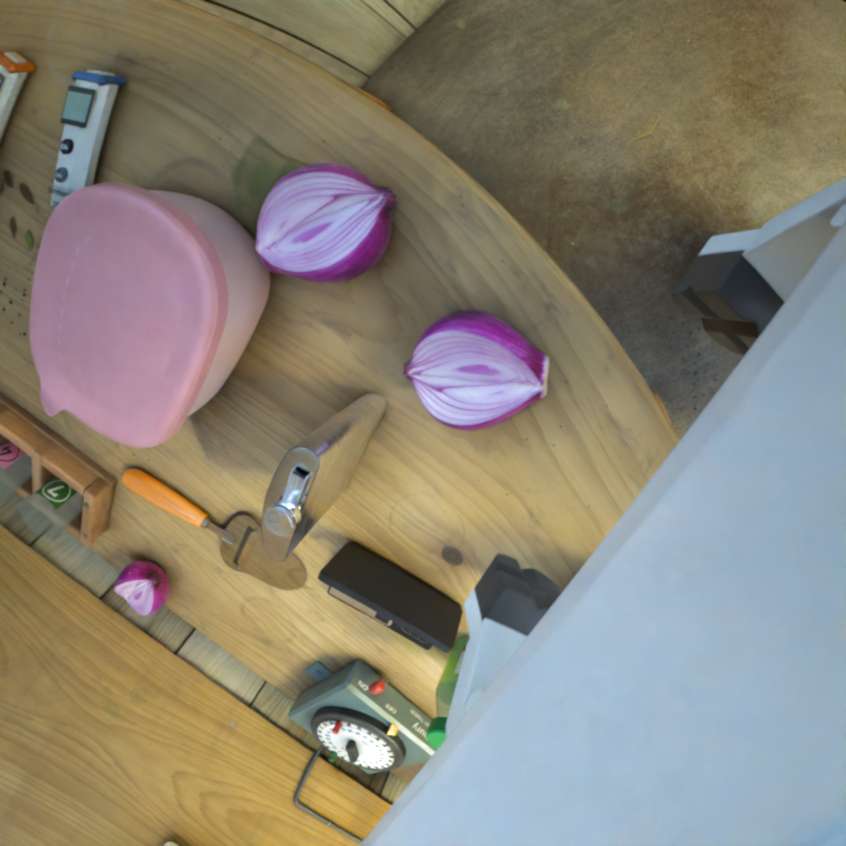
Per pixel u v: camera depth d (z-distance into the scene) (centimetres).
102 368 18.8
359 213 11.8
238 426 29.2
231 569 45.4
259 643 56.8
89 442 32.8
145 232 10.8
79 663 47.9
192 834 55.2
